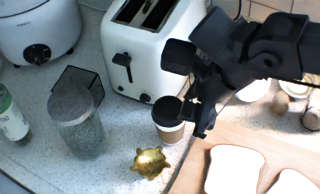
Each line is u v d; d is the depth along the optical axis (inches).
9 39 32.26
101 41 28.52
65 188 28.26
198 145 29.02
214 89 21.85
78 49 37.01
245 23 19.43
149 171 27.67
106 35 27.68
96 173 28.92
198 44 19.90
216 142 29.06
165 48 21.65
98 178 28.66
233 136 29.25
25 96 33.98
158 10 29.72
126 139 30.59
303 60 16.60
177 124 26.68
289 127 30.09
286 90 31.72
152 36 26.82
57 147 30.52
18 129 28.89
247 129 29.53
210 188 26.30
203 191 26.47
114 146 30.27
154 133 30.75
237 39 18.54
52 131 31.49
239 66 18.54
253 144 28.68
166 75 28.98
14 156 30.20
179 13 28.09
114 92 33.51
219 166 27.27
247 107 31.59
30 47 33.30
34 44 33.16
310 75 32.29
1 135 31.54
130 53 27.64
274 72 18.15
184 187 27.03
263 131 30.09
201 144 29.05
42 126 31.86
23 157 30.10
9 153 30.39
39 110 32.90
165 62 21.27
